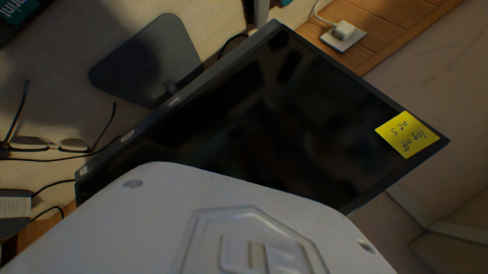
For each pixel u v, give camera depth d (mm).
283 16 495
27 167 413
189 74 454
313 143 247
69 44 293
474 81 383
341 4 548
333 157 233
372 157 220
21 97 310
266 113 284
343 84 263
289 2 453
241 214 56
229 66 341
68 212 583
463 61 402
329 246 54
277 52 320
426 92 403
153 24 328
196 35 399
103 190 53
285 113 274
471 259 218
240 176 261
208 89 338
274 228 55
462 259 226
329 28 532
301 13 523
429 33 447
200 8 361
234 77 329
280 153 255
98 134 452
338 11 542
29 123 347
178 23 349
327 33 512
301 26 564
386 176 208
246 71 326
